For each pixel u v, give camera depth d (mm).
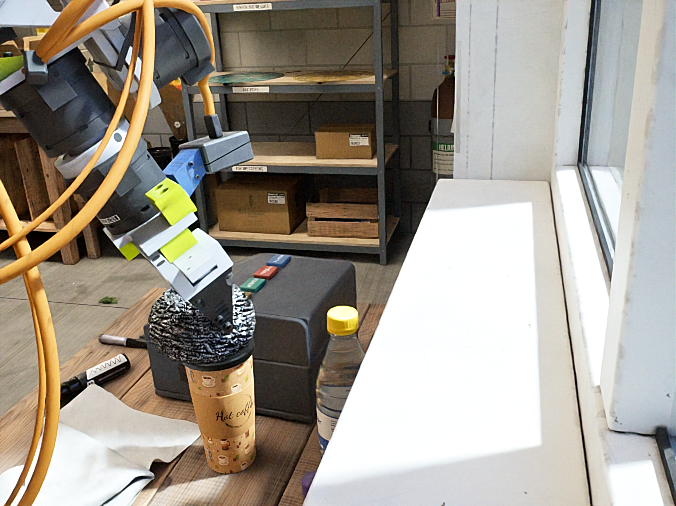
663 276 289
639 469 299
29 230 360
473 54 817
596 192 681
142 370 975
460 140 860
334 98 3799
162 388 896
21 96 408
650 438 318
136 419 848
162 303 509
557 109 779
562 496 333
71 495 707
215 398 709
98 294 3383
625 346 305
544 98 815
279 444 802
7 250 4048
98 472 730
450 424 392
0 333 3032
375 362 460
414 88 3664
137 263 3751
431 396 419
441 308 532
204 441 750
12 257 3932
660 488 287
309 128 3906
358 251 3572
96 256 3834
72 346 2887
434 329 500
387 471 357
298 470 757
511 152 850
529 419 393
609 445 315
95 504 683
